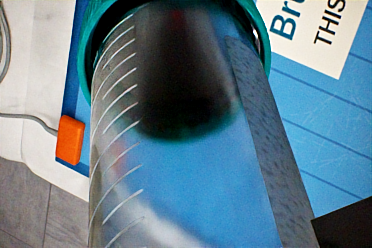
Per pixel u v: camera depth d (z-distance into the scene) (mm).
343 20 700
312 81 743
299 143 782
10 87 943
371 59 705
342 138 757
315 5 705
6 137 989
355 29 699
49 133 944
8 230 2142
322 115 755
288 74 751
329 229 63
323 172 785
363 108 731
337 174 779
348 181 777
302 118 767
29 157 986
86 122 904
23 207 2067
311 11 710
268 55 133
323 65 730
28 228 2098
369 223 61
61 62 882
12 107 961
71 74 880
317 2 703
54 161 964
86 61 133
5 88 945
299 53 735
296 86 753
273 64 754
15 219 2106
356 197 781
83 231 2001
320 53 725
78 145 908
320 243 62
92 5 130
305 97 755
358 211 63
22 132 990
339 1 693
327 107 749
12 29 896
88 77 135
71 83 886
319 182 793
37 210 2046
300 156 789
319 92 745
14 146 996
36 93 926
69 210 1988
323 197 799
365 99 726
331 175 783
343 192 785
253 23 134
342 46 712
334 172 779
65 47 870
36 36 890
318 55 727
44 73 902
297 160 793
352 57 712
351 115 741
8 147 998
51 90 909
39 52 894
